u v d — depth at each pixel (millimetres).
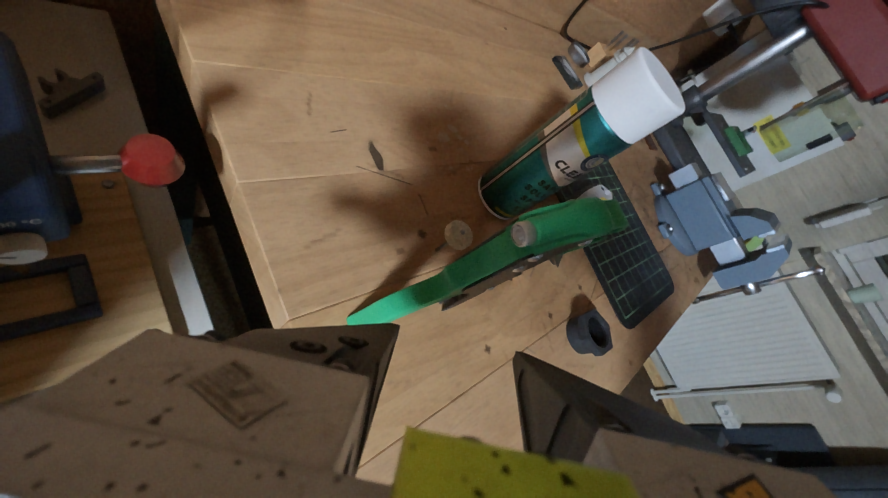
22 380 245
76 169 186
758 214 605
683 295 604
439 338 288
